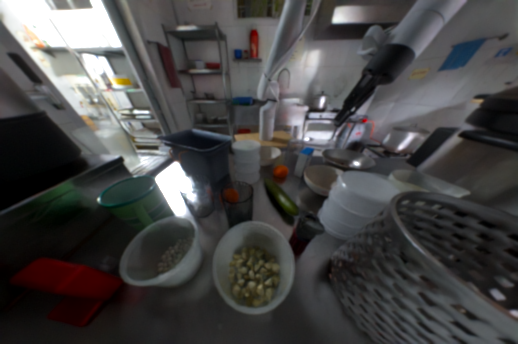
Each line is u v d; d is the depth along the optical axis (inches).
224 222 11.60
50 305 7.22
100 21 69.65
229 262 8.28
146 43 50.70
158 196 9.95
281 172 16.47
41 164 8.77
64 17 69.60
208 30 61.36
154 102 61.22
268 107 27.78
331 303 7.23
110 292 7.35
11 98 7.89
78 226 9.85
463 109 45.90
